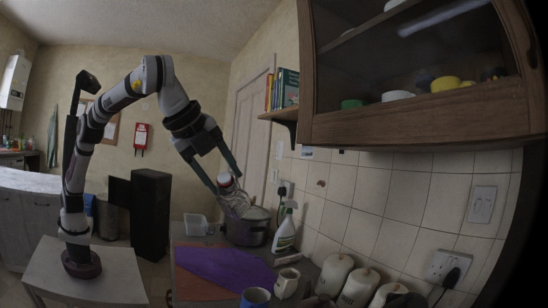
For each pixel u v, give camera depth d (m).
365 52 0.388
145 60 0.262
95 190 2.169
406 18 0.213
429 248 0.213
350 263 0.426
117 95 0.316
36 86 1.978
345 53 0.423
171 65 0.278
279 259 0.664
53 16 1.384
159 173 1.989
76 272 0.383
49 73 2.057
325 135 0.380
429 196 0.282
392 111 0.224
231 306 0.412
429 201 0.277
